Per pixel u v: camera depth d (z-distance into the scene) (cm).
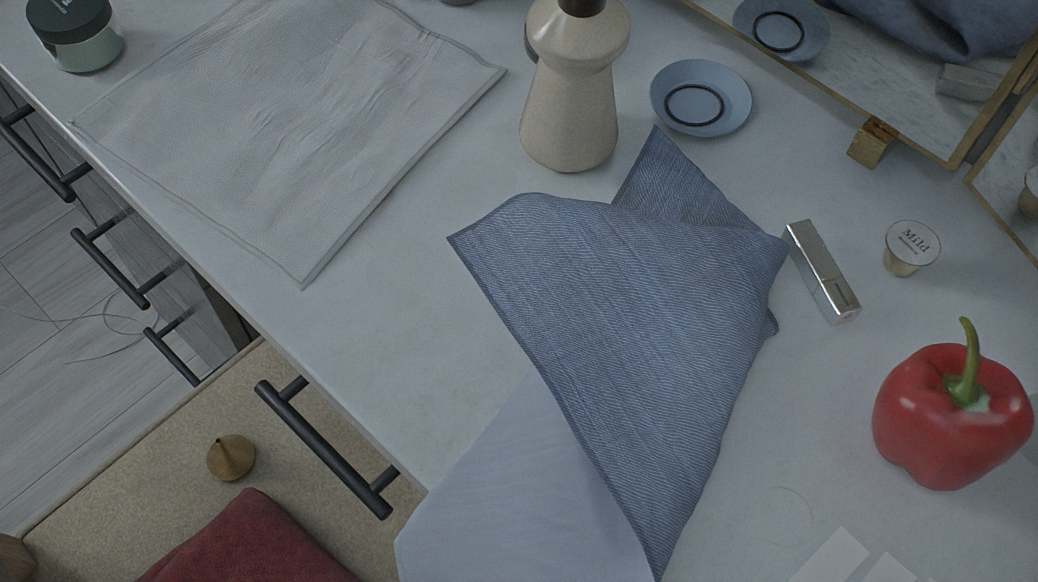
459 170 66.8
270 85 69.9
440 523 53.6
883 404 52.6
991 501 54.6
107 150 66.8
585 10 55.0
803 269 61.9
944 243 64.2
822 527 53.7
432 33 73.1
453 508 53.6
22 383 139.7
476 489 54.0
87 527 80.8
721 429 54.6
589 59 56.1
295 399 86.6
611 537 52.9
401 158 66.3
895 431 52.0
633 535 53.1
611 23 56.4
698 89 70.7
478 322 60.4
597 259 60.1
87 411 137.6
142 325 145.2
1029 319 61.1
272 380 87.8
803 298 61.7
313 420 85.5
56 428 136.1
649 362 57.0
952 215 65.4
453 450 55.8
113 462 84.7
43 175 80.3
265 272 62.1
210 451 82.9
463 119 69.3
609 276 59.8
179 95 68.5
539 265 61.7
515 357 59.1
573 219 61.8
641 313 58.6
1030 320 61.1
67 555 79.5
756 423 57.0
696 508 54.2
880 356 59.5
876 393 58.2
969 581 52.2
